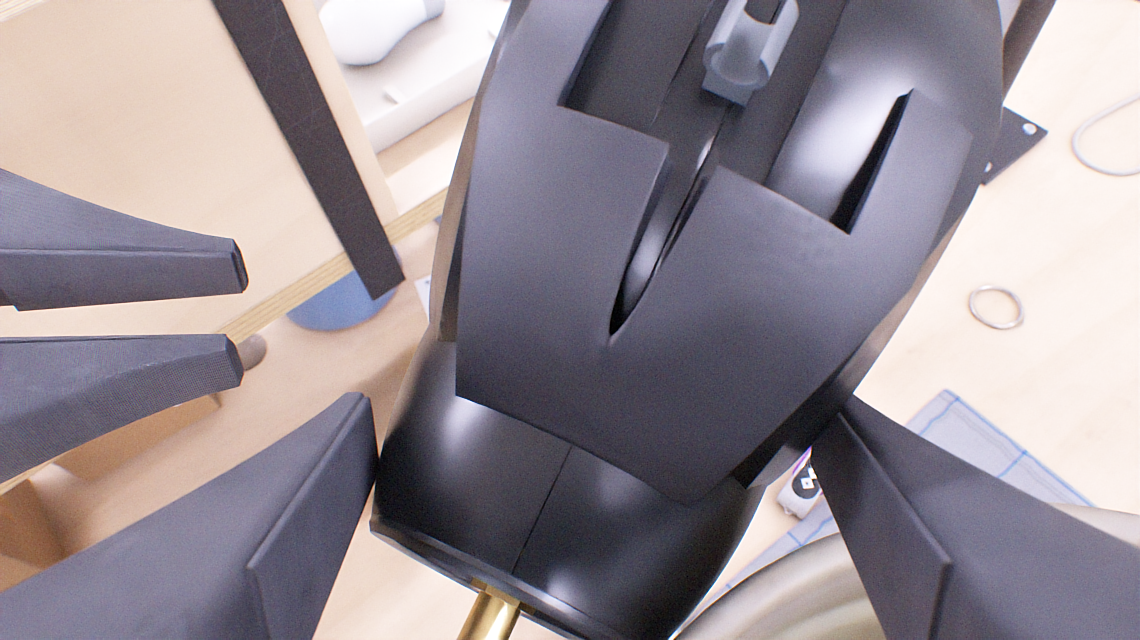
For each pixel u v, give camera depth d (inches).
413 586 15.40
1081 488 15.49
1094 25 22.79
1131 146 20.19
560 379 4.20
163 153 15.24
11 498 38.02
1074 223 19.00
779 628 7.68
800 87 4.10
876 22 4.08
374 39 22.68
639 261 4.11
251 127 16.14
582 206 3.91
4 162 13.44
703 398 4.05
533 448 4.43
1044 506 3.70
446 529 4.49
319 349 44.87
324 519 4.34
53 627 3.01
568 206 3.93
